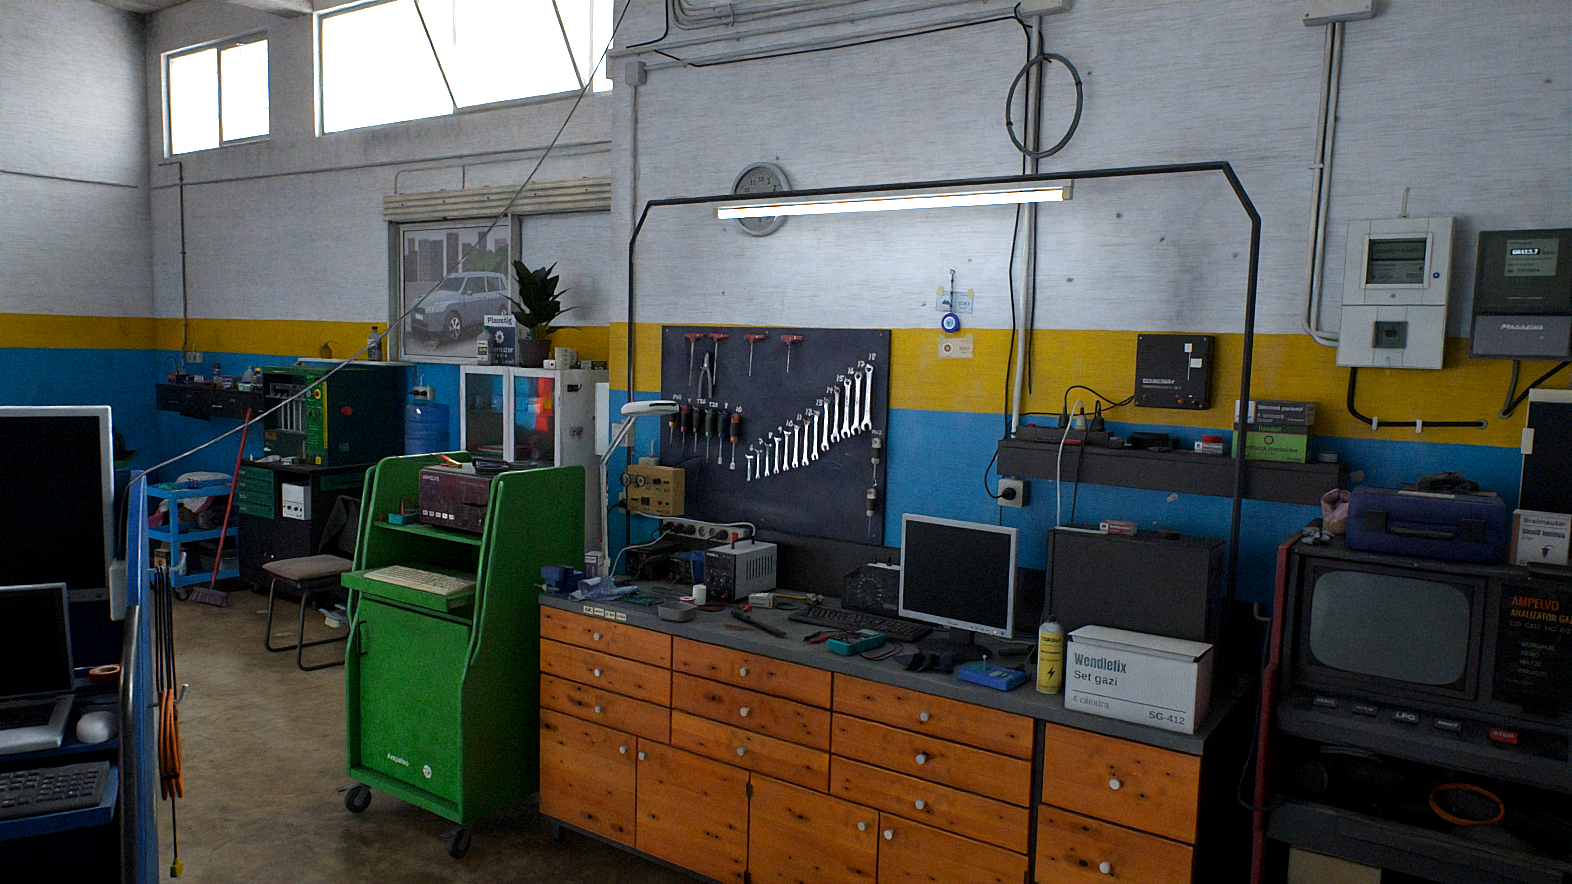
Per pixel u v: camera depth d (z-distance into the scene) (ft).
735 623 11.201
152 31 29.390
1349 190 9.244
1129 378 10.417
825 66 12.114
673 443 13.684
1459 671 7.466
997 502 11.284
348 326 25.206
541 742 12.420
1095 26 10.377
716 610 11.670
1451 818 7.646
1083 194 10.552
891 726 9.769
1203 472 9.487
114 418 29.719
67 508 6.274
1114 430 10.534
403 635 12.658
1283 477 9.119
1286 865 8.743
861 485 12.145
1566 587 7.122
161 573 6.534
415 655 12.553
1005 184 10.207
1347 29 9.172
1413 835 7.456
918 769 9.608
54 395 28.457
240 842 12.431
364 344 24.901
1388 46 9.010
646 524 14.118
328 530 20.033
